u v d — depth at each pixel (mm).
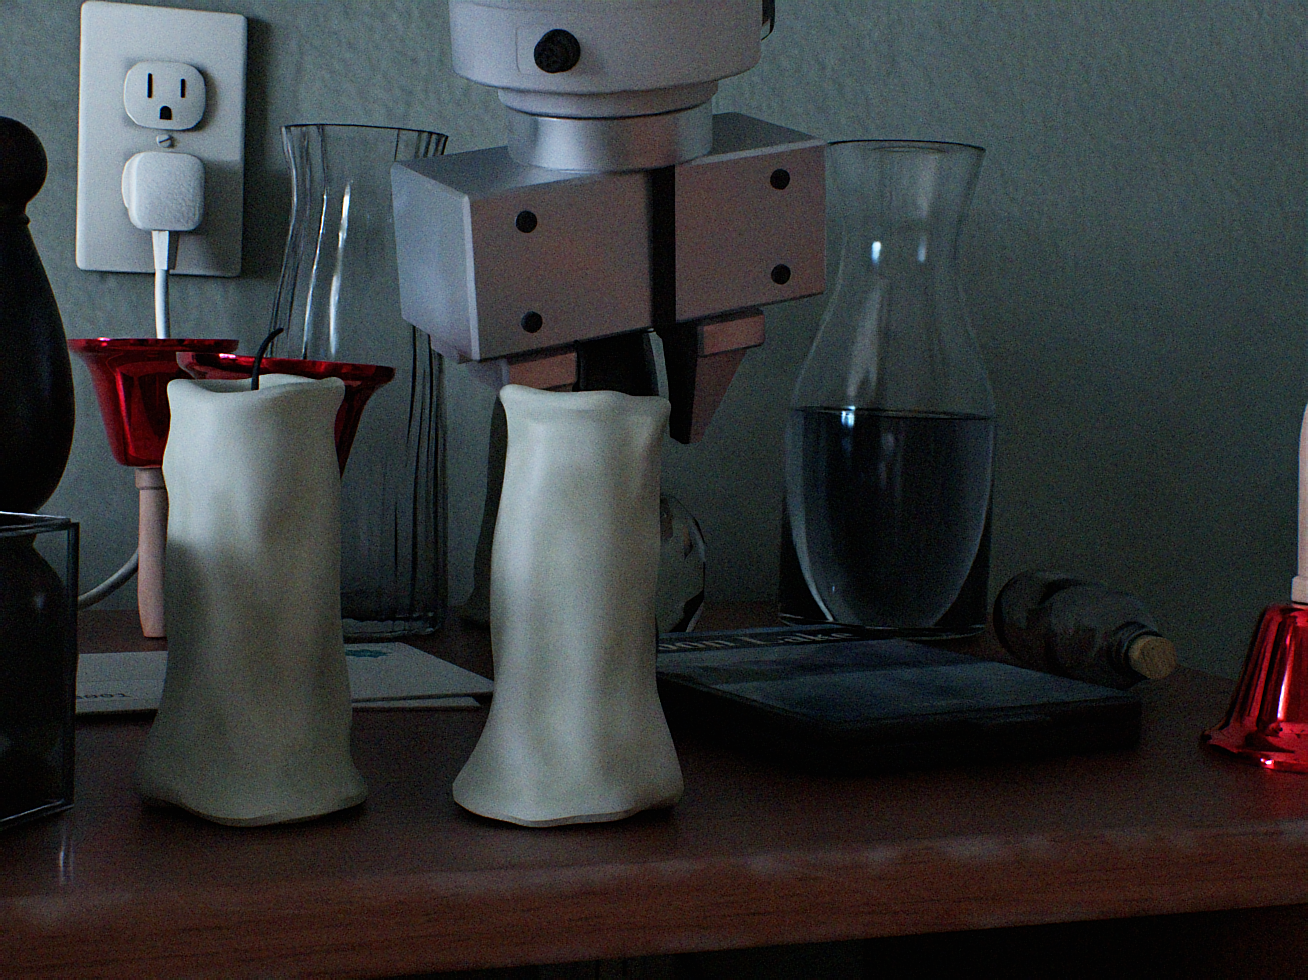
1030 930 913
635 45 570
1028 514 1103
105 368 805
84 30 902
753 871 534
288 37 939
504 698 555
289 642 543
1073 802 608
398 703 706
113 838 524
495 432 892
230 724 539
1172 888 582
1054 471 1106
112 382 806
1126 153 1105
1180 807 608
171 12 914
